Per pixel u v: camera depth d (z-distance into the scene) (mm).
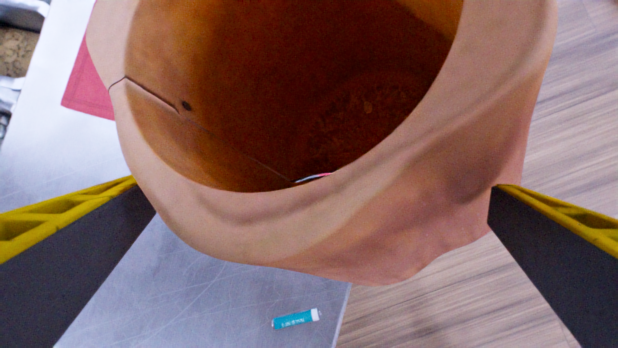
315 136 167
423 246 125
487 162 84
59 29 493
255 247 70
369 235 84
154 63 96
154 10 94
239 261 73
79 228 68
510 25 66
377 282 139
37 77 489
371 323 1380
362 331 1380
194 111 109
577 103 1394
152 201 79
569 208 79
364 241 85
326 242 72
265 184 137
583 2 1429
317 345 423
